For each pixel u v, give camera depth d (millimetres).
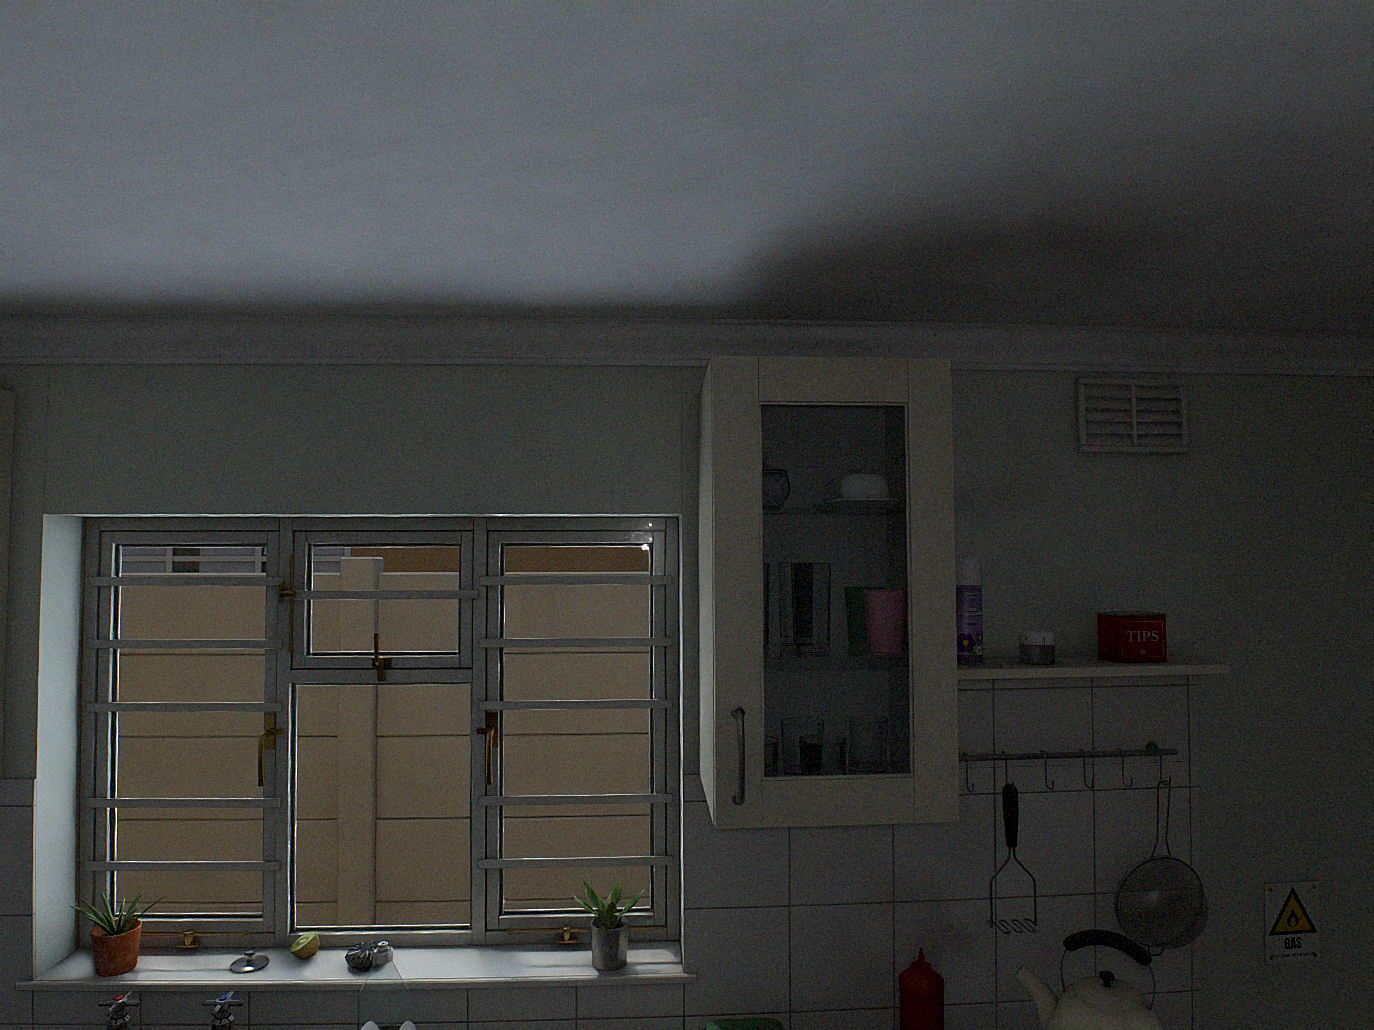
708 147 911
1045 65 752
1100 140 890
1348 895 1660
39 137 862
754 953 1579
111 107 808
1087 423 1674
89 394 1573
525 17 684
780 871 1591
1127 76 767
